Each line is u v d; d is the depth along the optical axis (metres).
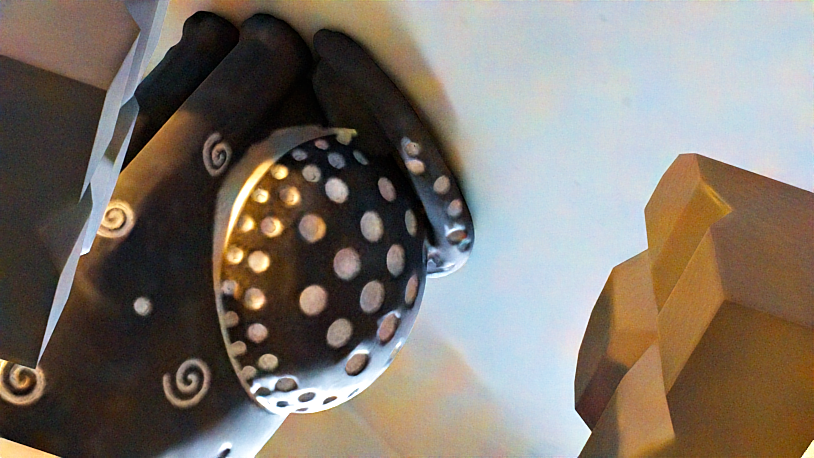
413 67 0.396
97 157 0.070
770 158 0.340
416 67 0.395
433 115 0.409
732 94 0.330
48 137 0.066
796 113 0.322
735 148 0.344
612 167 0.380
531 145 0.393
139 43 0.075
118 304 0.371
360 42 0.401
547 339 0.476
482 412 0.553
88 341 0.365
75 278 0.367
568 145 0.383
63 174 0.067
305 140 0.408
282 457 0.629
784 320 0.069
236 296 0.389
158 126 0.412
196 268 0.386
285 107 0.420
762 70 0.318
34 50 0.065
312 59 0.419
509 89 0.379
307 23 0.409
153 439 0.378
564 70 0.359
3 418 0.352
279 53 0.408
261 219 0.390
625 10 0.329
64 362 0.361
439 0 0.366
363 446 0.639
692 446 0.073
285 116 0.419
